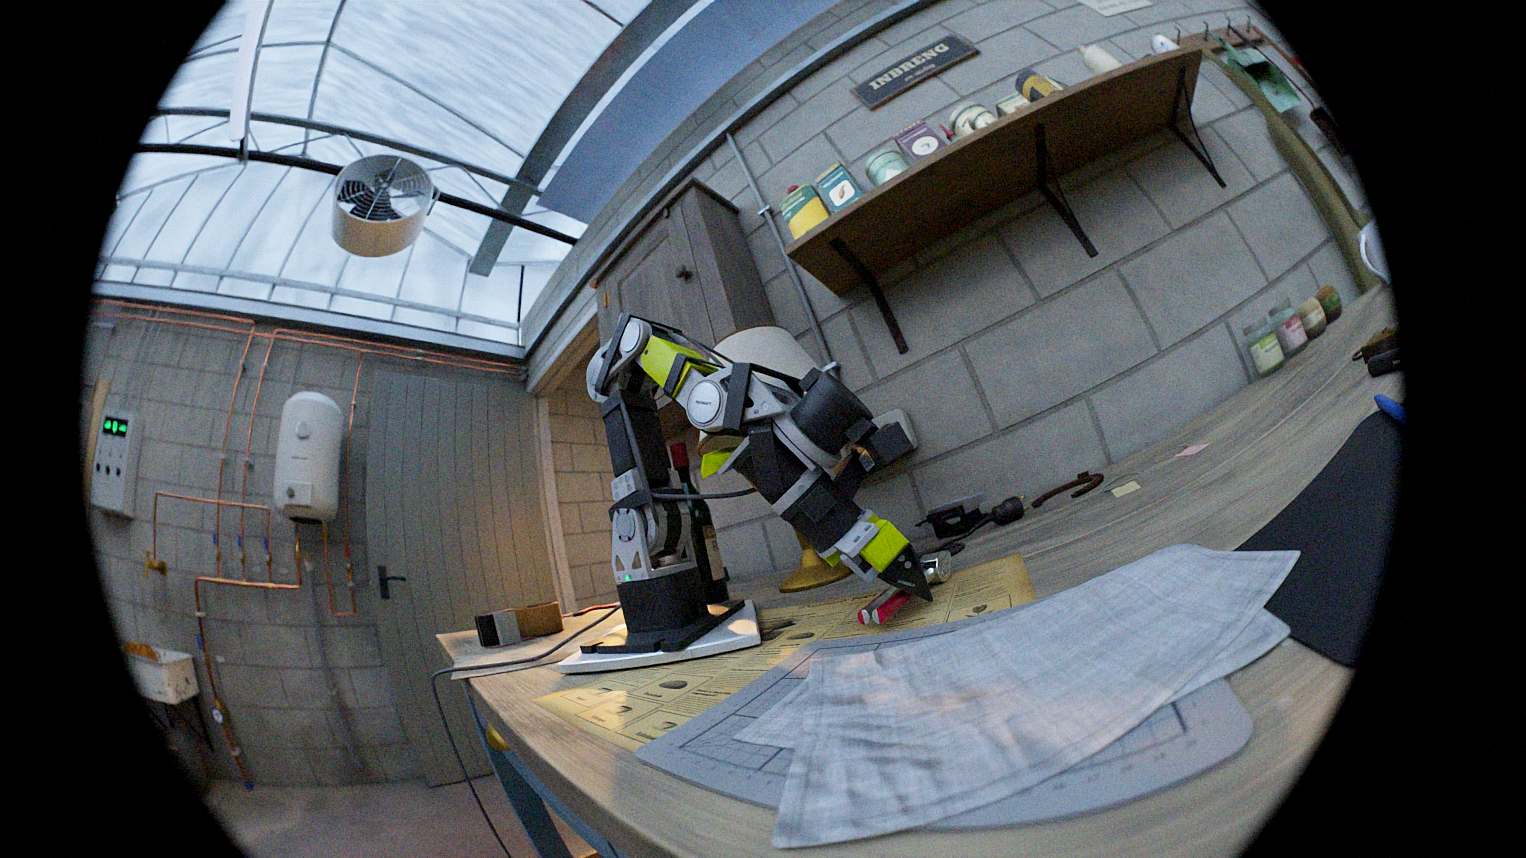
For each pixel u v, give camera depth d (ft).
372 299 5.076
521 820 1.247
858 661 0.572
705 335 2.796
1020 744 0.216
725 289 2.737
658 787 0.341
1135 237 1.371
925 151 1.745
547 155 5.485
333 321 3.892
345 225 2.481
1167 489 0.646
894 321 2.528
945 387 2.283
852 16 2.802
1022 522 1.358
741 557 3.225
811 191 2.307
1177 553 0.315
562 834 2.100
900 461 2.444
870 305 2.671
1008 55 1.750
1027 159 1.566
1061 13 1.219
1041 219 1.829
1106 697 0.196
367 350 4.430
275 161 1.551
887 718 0.386
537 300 7.358
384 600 3.351
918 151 1.774
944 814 0.175
